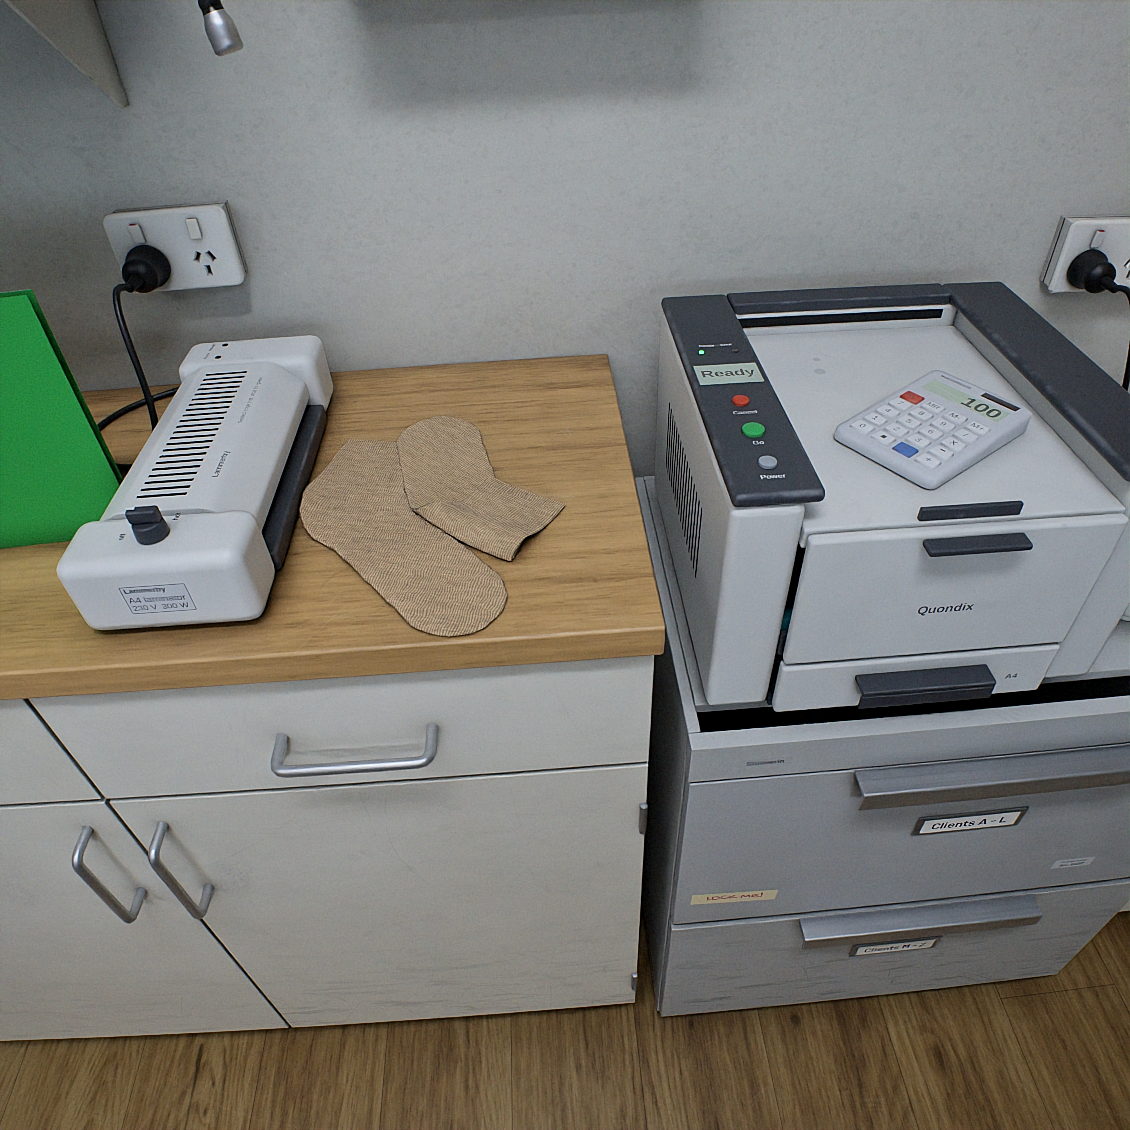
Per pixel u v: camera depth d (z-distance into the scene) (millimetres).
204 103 724
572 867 855
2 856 774
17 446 632
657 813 1012
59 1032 1104
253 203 788
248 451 676
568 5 694
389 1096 1142
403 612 613
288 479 716
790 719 915
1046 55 740
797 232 845
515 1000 1107
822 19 712
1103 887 976
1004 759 748
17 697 603
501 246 835
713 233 841
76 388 617
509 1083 1152
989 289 815
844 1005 1214
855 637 658
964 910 959
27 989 996
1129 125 787
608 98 747
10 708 624
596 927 961
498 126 757
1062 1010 1190
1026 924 963
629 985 1096
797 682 692
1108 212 848
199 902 858
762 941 1001
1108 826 865
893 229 849
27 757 668
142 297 843
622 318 899
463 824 781
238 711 644
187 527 586
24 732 645
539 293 873
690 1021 1207
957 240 861
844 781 758
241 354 793
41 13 583
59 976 973
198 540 574
